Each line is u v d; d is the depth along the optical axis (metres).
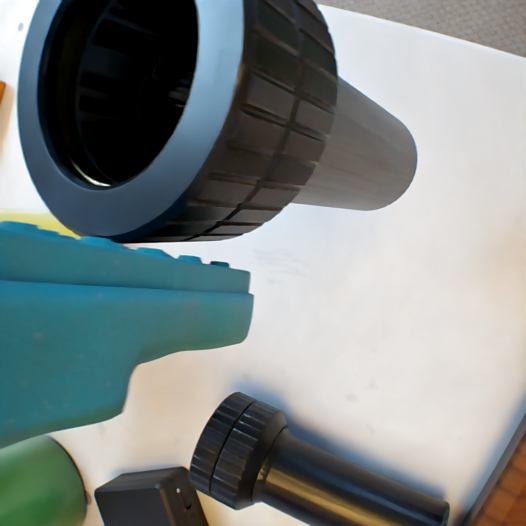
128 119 0.085
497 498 0.160
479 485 0.181
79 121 0.075
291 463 0.186
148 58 0.084
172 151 0.055
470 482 0.182
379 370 0.200
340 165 0.095
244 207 0.064
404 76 0.189
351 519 0.172
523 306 0.171
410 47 0.187
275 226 0.220
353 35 0.198
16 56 0.313
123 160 0.080
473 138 0.177
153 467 0.266
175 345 0.050
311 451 0.192
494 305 0.176
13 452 0.282
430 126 0.185
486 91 0.174
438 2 0.856
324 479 0.181
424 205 0.188
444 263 0.185
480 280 0.179
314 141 0.065
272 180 0.063
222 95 0.050
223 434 0.188
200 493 0.251
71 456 0.303
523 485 0.156
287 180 0.066
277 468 0.185
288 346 0.220
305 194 0.098
